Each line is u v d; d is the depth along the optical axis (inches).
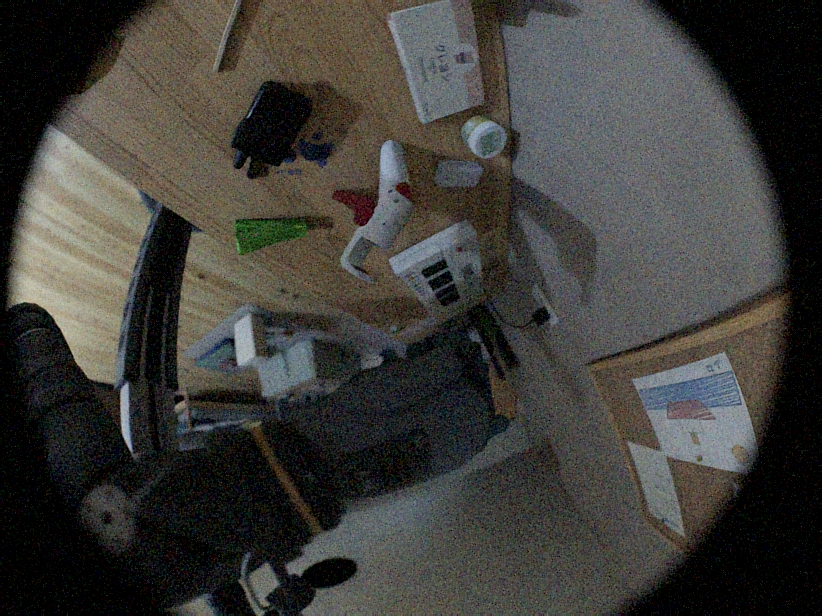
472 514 74.59
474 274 25.55
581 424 25.85
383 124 11.04
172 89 5.21
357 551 67.83
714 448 4.19
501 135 11.82
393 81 9.10
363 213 11.50
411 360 4.62
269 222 13.21
